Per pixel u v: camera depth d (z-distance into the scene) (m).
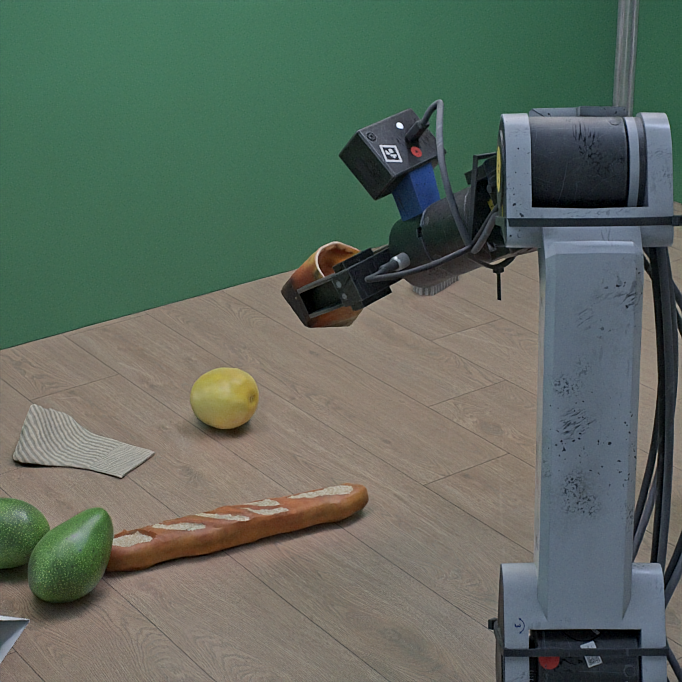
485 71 2.070
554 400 0.903
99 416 1.643
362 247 2.045
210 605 1.334
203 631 1.300
